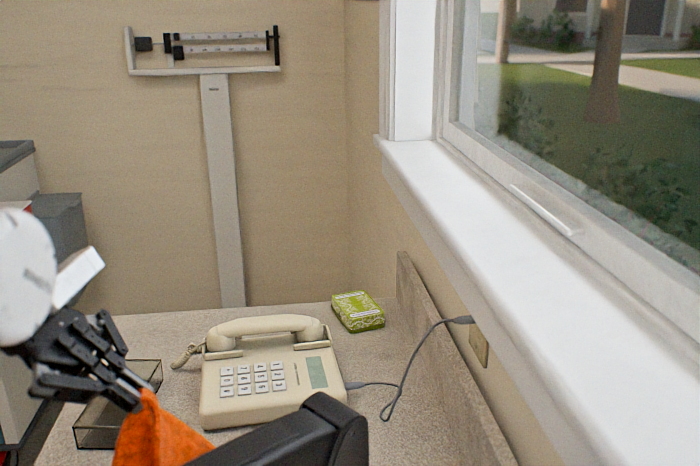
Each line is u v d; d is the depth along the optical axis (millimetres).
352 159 2207
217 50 2183
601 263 702
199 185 2393
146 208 2403
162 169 2355
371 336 1101
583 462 516
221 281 2444
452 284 897
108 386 601
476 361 855
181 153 2341
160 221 2428
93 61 2190
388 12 1298
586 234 733
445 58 1300
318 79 2299
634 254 634
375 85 1598
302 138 2372
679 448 437
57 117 2245
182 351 1066
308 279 2589
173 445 639
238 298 2476
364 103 1820
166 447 620
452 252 817
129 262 2475
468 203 959
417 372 994
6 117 2226
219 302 2582
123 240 2439
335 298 1183
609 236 681
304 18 2216
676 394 496
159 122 2291
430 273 1100
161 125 2296
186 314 1191
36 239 462
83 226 2260
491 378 794
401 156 1247
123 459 609
